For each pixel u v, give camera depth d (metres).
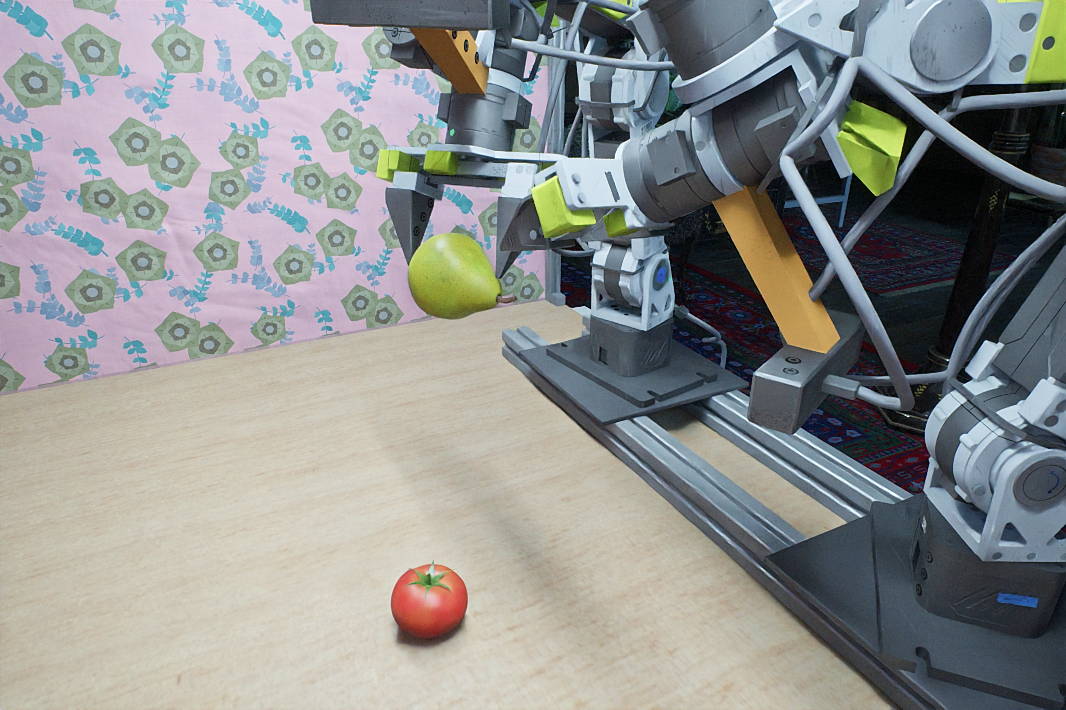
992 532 0.448
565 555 0.629
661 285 0.801
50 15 0.782
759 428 0.756
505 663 0.522
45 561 0.620
